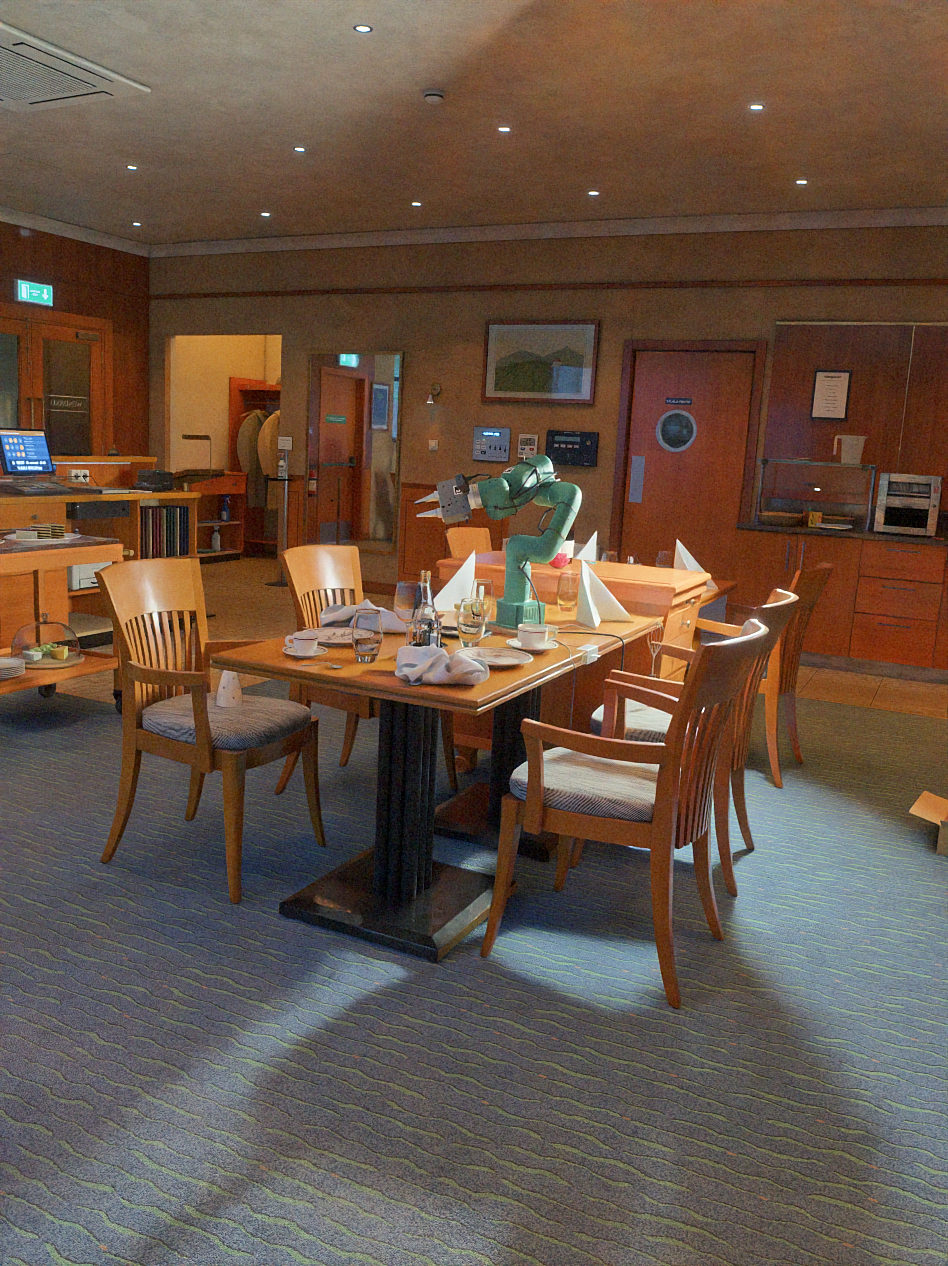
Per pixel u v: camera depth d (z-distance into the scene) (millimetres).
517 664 2604
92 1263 1592
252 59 4557
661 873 2446
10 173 6819
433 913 2770
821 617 6566
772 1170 1894
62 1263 1588
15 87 4949
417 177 6506
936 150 5302
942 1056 2291
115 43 4421
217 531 10552
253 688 5341
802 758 4504
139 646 3096
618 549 7845
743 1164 1908
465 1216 1743
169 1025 2266
